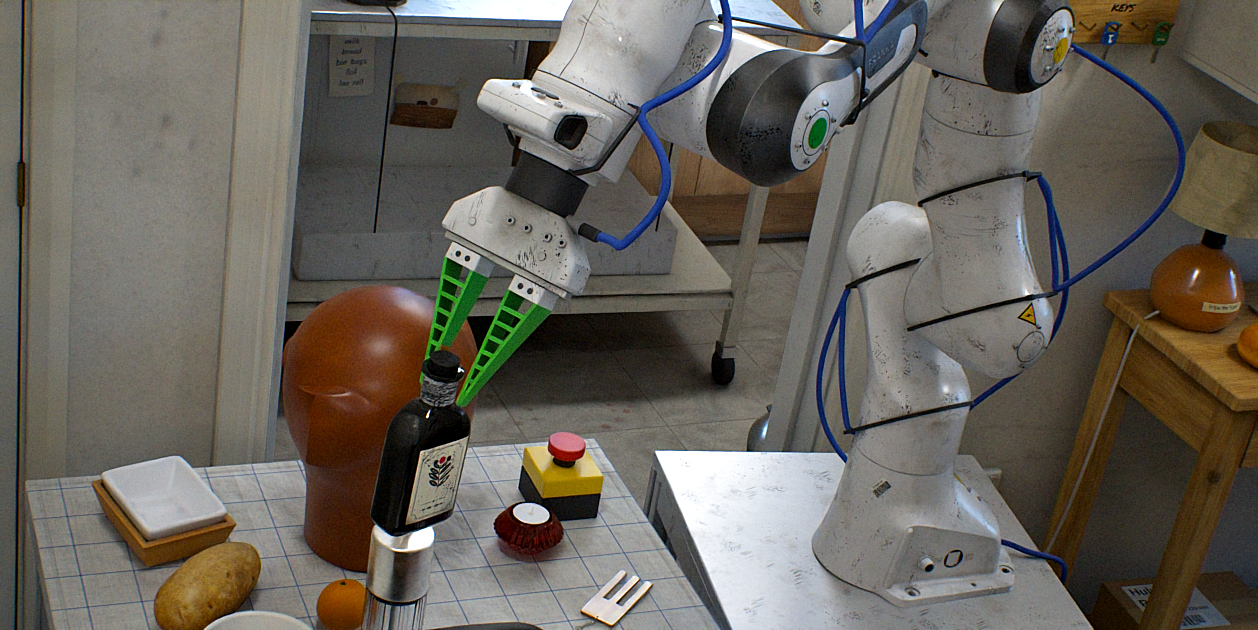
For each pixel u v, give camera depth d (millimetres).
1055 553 2863
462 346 1802
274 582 1832
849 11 1480
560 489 1981
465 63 3961
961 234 1815
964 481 2056
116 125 2013
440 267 3661
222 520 1846
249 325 2175
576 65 1311
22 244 2037
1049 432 2823
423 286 3635
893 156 2431
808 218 4648
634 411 3777
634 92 1318
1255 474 3066
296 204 3634
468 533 1957
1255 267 2826
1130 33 2489
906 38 1462
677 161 4155
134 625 1742
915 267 1880
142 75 1998
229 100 2050
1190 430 2591
